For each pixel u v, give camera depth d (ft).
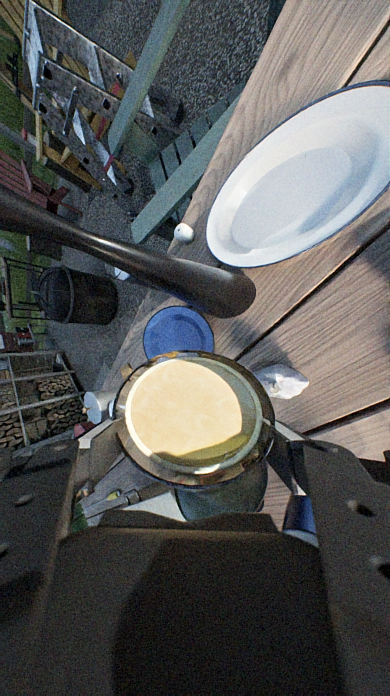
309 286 0.644
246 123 0.725
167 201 1.825
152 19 3.877
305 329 0.666
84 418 8.700
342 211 0.531
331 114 0.524
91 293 5.580
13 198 0.240
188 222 0.981
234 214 0.794
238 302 0.717
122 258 0.382
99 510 2.779
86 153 3.242
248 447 0.233
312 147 0.588
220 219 0.806
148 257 0.412
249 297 0.737
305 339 0.669
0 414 7.276
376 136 0.474
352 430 0.607
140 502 1.107
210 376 0.295
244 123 0.730
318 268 0.621
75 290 5.217
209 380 0.291
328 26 0.539
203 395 0.281
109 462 0.228
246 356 0.837
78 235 0.315
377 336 0.542
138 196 4.890
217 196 0.789
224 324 0.900
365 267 0.543
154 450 0.257
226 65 2.936
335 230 0.540
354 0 0.500
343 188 0.551
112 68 2.889
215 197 0.791
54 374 10.211
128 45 4.489
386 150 0.462
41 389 9.205
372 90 0.463
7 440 6.714
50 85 2.420
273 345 0.749
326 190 0.578
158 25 1.656
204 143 1.470
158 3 3.722
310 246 0.586
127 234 5.461
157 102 3.293
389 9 0.463
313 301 0.640
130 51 4.057
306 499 0.621
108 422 0.255
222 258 0.808
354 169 0.528
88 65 2.816
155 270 0.439
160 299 1.215
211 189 0.864
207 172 0.869
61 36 2.550
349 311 0.578
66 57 3.869
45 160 5.848
